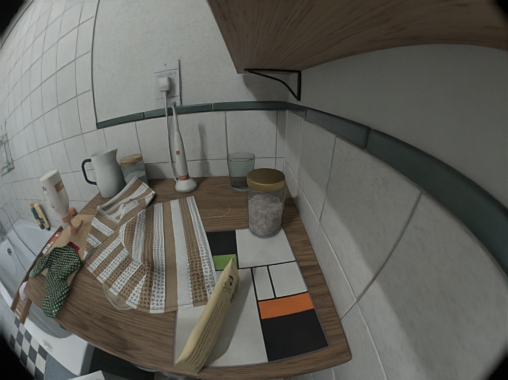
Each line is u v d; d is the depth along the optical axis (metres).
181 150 0.461
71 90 0.368
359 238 0.181
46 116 0.373
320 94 0.282
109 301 0.189
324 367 0.138
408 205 0.111
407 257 0.106
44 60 0.240
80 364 0.147
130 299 0.202
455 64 0.050
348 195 0.207
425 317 0.070
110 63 0.374
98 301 0.180
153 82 0.439
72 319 0.127
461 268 0.054
